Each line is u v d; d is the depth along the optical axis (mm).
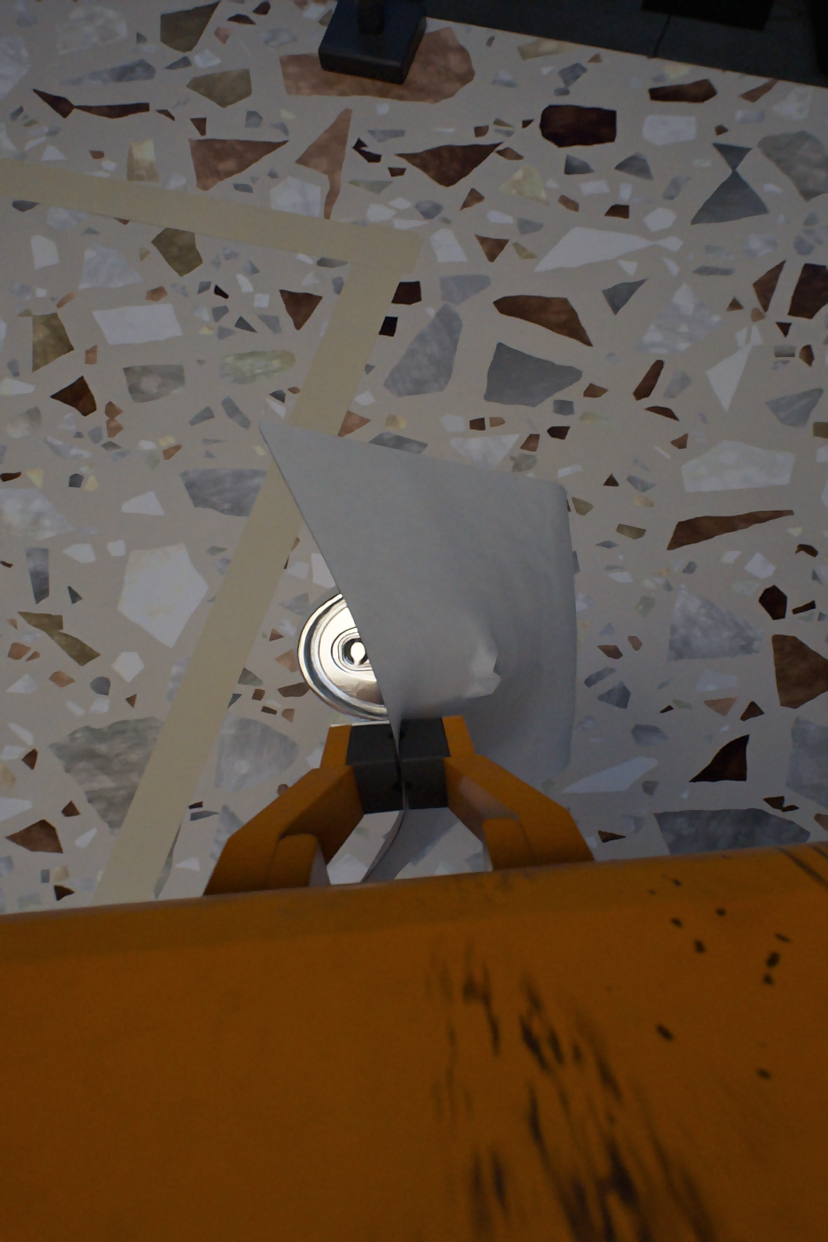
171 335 294
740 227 291
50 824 278
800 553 279
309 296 294
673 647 277
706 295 289
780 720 274
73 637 284
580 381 287
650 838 271
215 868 59
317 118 300
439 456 286
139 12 306
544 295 291
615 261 291
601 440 285
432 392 289
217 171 299
